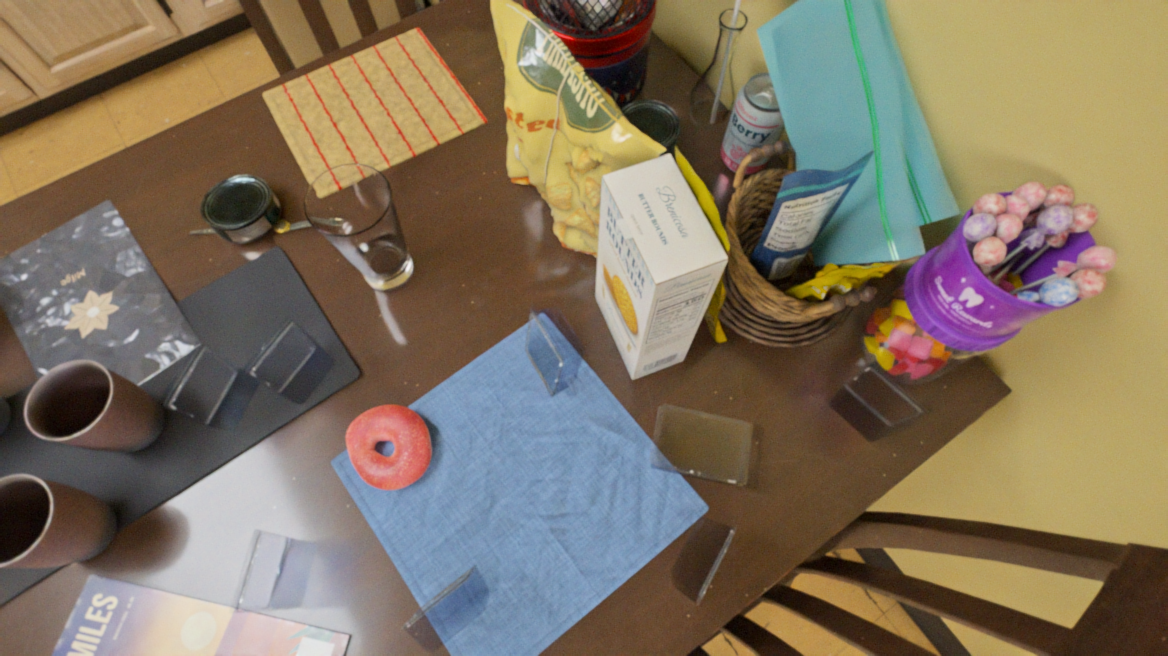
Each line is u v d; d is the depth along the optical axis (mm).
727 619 613
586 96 561
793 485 664
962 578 1069
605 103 555
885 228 622
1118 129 504
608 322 728
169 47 1872
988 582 1009
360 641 605
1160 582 467
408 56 898
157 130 1807
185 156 833
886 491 662
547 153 653
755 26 785
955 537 670
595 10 717
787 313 677
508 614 614
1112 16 467
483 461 672
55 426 611
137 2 1651
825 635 1292
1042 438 748
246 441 677
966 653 1196
